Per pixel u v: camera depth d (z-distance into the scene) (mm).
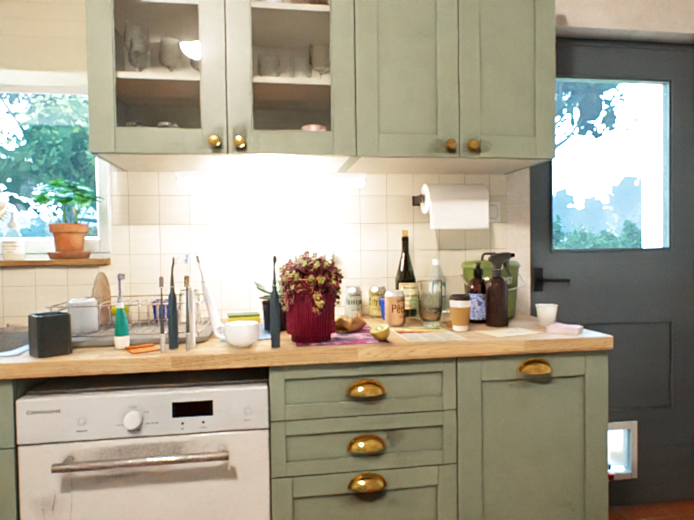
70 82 1728
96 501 1220
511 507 1386
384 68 1562
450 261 1964
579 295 2159
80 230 1788
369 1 1543
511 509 1386
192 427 1247
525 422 1387
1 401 1179
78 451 1212
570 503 1412
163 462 1183
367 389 1285
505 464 1380
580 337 1377
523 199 2005
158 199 1796
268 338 1413
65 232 1766
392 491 1334
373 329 1367
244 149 1496
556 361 1388
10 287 1730
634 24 2062
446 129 1587
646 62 2184
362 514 1323
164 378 1352
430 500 1350
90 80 1428
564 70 2128
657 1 2076
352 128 1543
